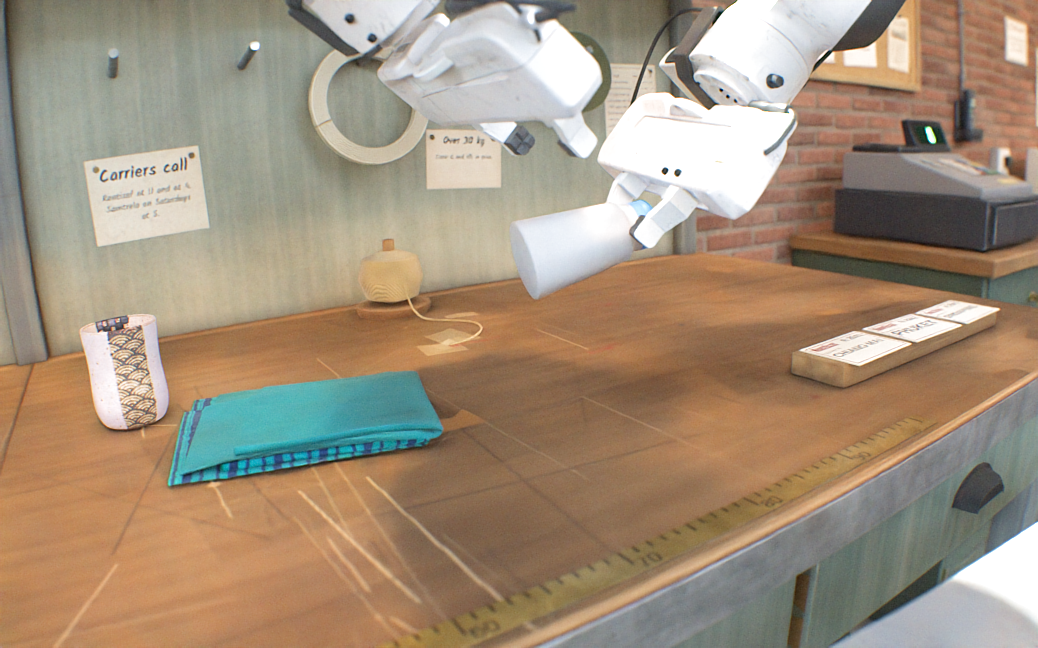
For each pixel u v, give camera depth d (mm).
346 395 625
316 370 733
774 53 507
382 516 429
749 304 935
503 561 376
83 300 846
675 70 592
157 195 873
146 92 840
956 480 605
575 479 470
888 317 836
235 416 589
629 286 1085
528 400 620
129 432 576
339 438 510
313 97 922
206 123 889
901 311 862
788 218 1606
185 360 793
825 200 1677
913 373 629
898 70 1742
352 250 1034
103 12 789
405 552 388
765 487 438
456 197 1106
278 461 499
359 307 970
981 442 543
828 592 508
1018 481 716
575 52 393
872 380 618
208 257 925
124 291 873
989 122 2126
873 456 468
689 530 395
